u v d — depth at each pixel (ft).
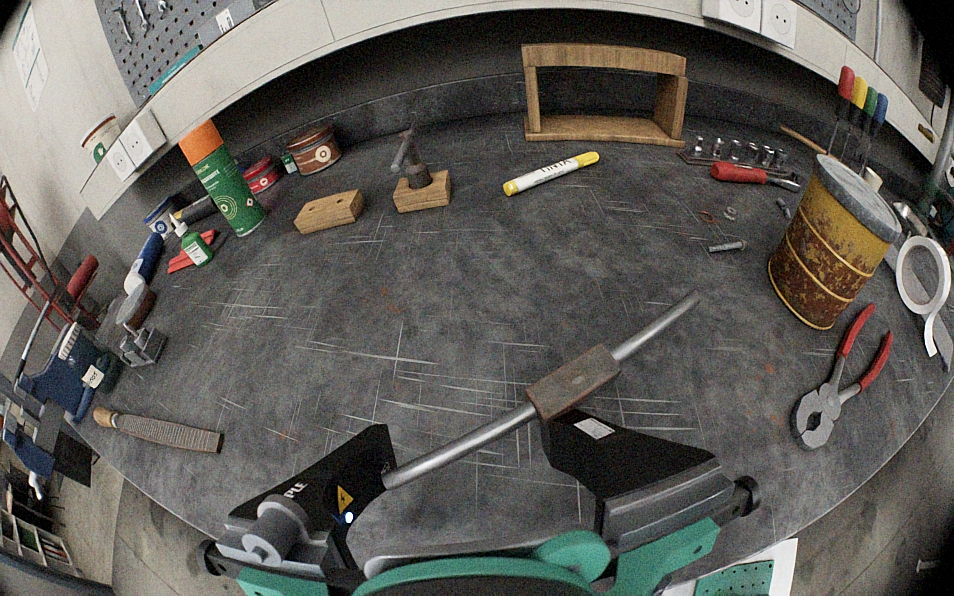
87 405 0.878
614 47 0.954
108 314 1.532
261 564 0.190
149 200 2.048
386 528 0.503
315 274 1.020
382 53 1.428
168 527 2.914
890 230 0.187
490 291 0.817
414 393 0.677
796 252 0.503
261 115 1.660
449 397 0.657
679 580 0.327
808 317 0.508
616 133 1.247
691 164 1.069
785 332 0.540
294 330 0.872
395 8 0.862
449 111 1.723
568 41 1.319
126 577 2.040
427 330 0.778
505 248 0.909
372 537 0.493
